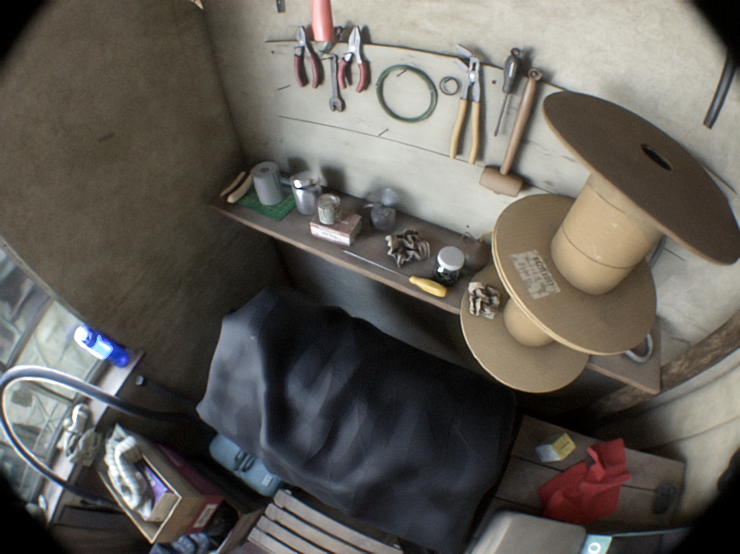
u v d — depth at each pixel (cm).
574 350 62.5
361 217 90.0
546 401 144.7
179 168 84.5
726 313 47.5
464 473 54.6
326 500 66.5
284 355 70.3
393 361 72.0
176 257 97.2
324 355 71.1
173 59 63.3
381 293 139.3
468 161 66.7
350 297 158.8
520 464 72.7
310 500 103.5
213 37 69.4
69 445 60.1
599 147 27.3
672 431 76.1
